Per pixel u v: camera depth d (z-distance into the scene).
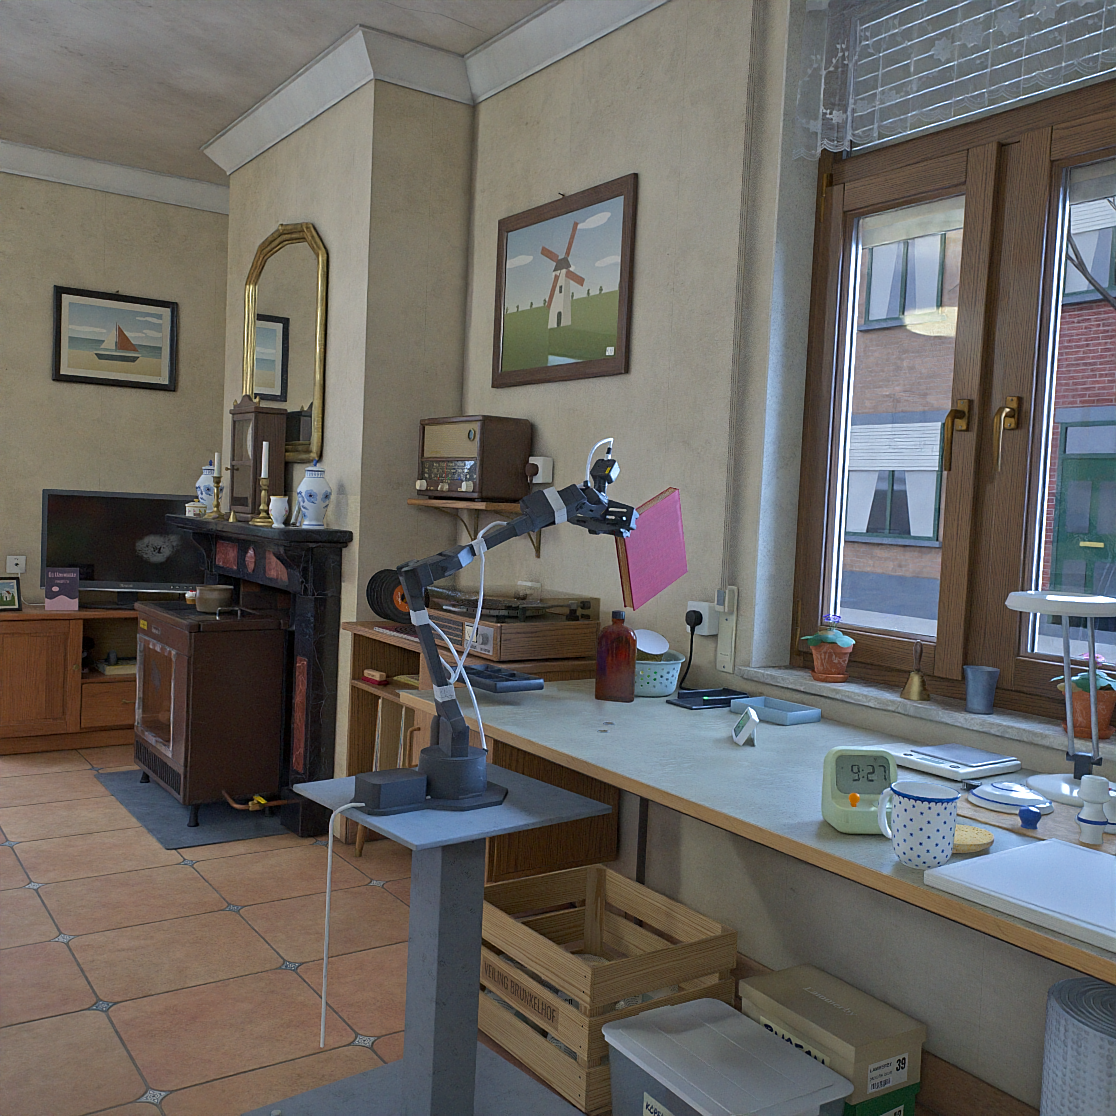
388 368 3.821
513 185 3.718
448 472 3.664
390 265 3.801
